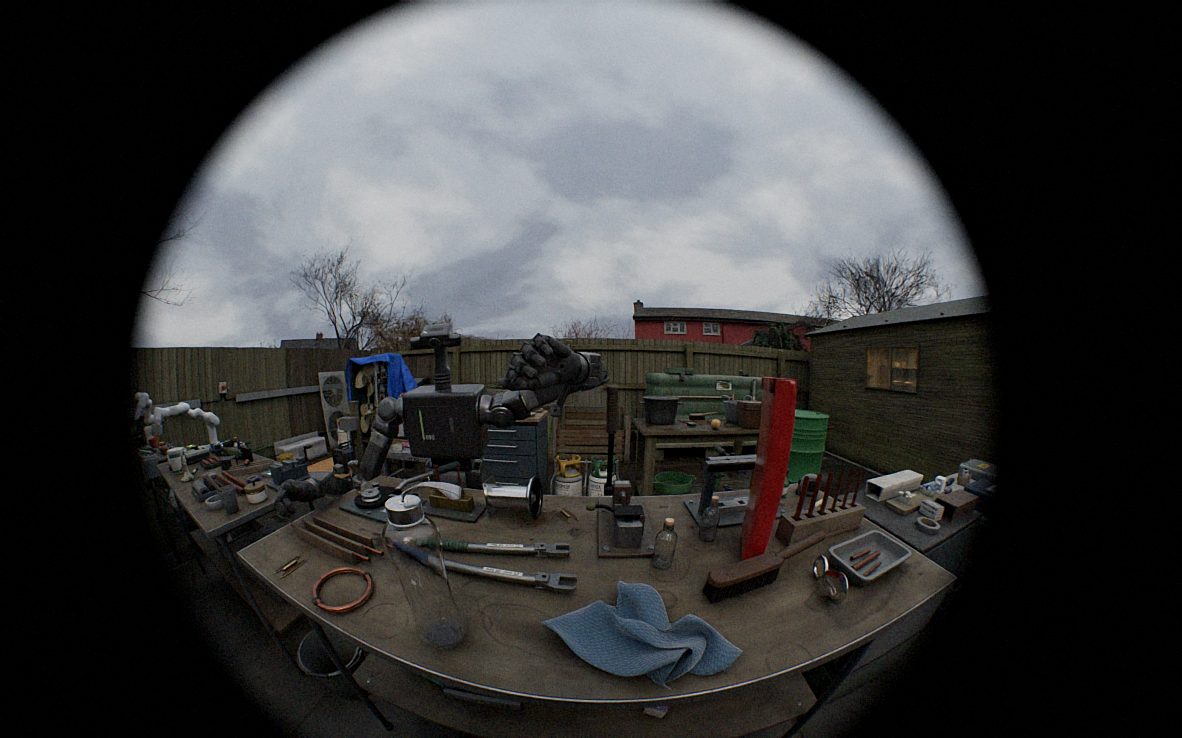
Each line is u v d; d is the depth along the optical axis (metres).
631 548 0.505
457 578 0.412
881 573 0.216
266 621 0.442
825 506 0.418
